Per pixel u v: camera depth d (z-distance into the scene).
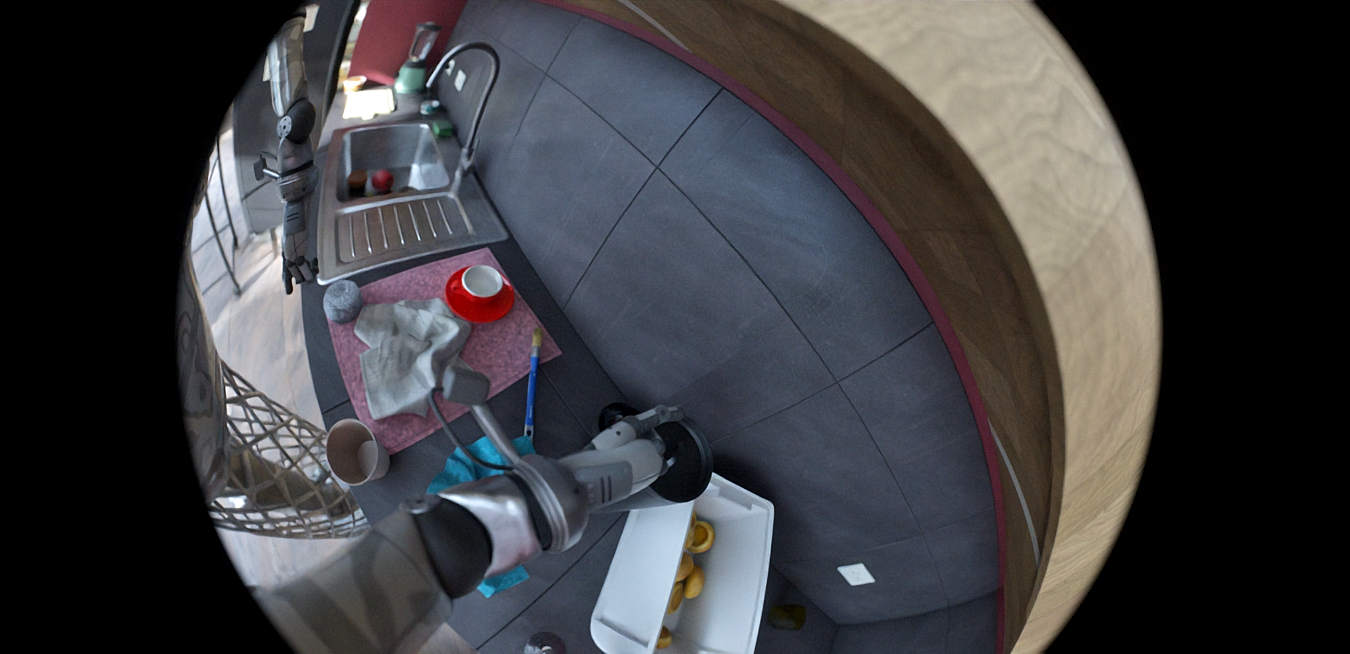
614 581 0.386
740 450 0.533
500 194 0.694
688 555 0.460
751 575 0.381
